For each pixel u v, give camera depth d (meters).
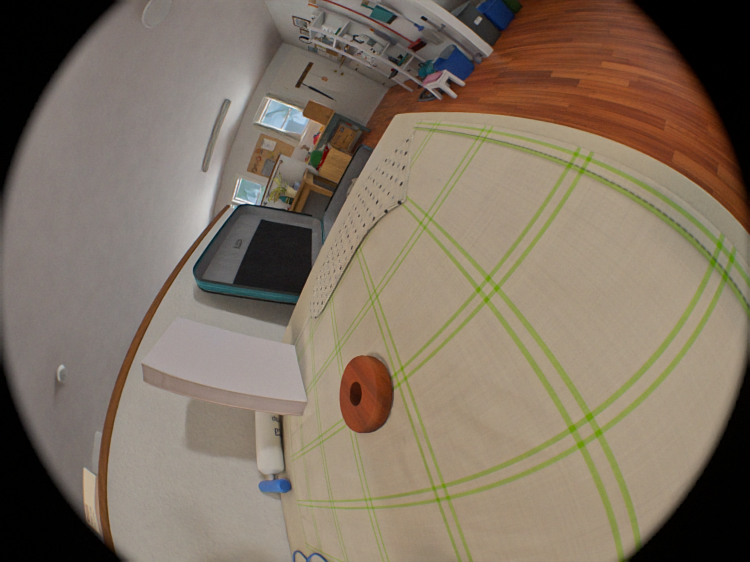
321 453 0.165
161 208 1.889
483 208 0.097
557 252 0.062
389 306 0.144
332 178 2.076
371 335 0.152
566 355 0.051
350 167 0.849
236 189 4.215
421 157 0.160
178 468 0.190
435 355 0.099
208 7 0.525
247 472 0.260
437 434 0.082
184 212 2.647
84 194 0.582
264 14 1.288
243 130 3.433
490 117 0.103
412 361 0.111
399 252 0.151
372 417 0.107
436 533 0.054
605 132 0.471
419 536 0.059
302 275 0.667
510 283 0.077
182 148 1.793
